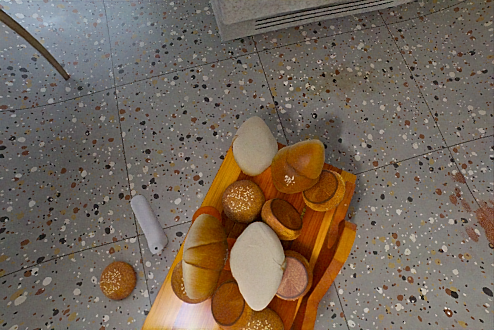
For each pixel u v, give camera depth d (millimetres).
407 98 711
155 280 584
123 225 615
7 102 696
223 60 736
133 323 559
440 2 798
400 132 684
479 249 608
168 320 452
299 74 726
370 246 608
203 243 387
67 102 699
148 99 702
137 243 605
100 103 699
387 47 755
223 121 687
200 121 687
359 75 728
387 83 722
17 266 591
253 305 386
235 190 478
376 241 611
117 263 568
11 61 728
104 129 679
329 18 725
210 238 393
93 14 778
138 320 561
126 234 610
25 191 634
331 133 681
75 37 755
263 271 394
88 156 659
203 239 389
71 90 709
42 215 619
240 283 394
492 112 702
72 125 681
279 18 677
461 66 740
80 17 774
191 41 752
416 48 756
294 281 431
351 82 722
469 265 599
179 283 434
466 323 570
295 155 433
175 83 716
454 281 589
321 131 682
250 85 716
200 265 377
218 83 717
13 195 631
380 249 606
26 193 633
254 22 667
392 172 655
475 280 591
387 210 630
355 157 665
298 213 480
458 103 709
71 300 571
